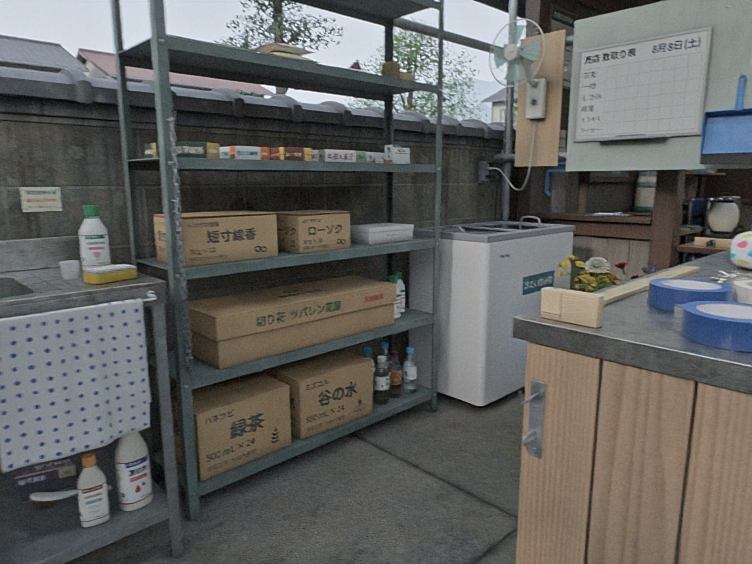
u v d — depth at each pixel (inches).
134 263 69.50
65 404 47.72
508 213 126.82
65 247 63.99
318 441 79.77
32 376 46.06
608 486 29.06
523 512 33.34
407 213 110.43
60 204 66.93
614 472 28.71
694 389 25.45
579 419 29.79
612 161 104.58
